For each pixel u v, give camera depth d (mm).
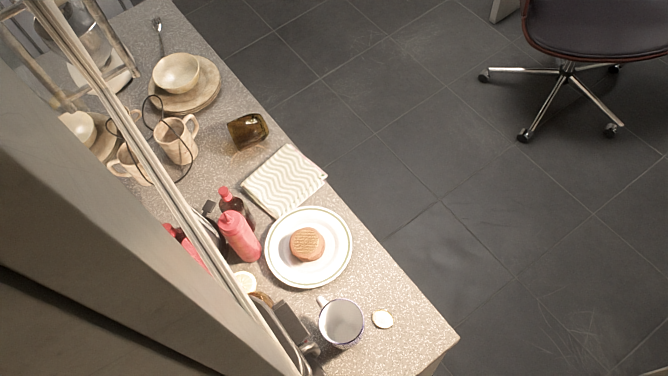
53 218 93
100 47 1252
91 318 127
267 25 2718
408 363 955
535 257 1967
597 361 1766
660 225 1986
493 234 2028
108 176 156
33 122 107
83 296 116
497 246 2002
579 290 1891
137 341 149
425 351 962
